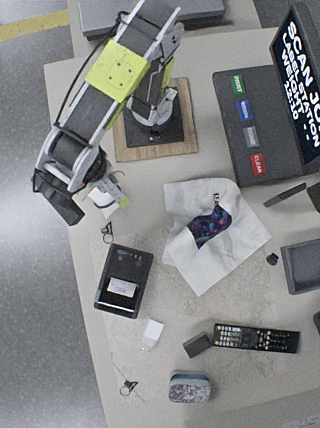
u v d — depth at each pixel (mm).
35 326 1856
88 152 646
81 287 1030
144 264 987
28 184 1933
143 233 1044
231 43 1106
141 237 1042
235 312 1020
